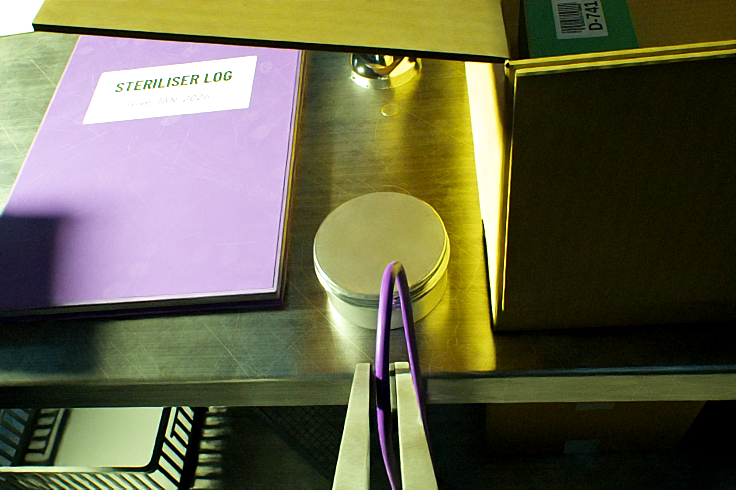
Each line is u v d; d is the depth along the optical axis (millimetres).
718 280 330
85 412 1148
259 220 448
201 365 406
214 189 472
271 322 418
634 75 237
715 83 238
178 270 432
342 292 382
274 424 1028
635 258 319
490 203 351
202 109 528
